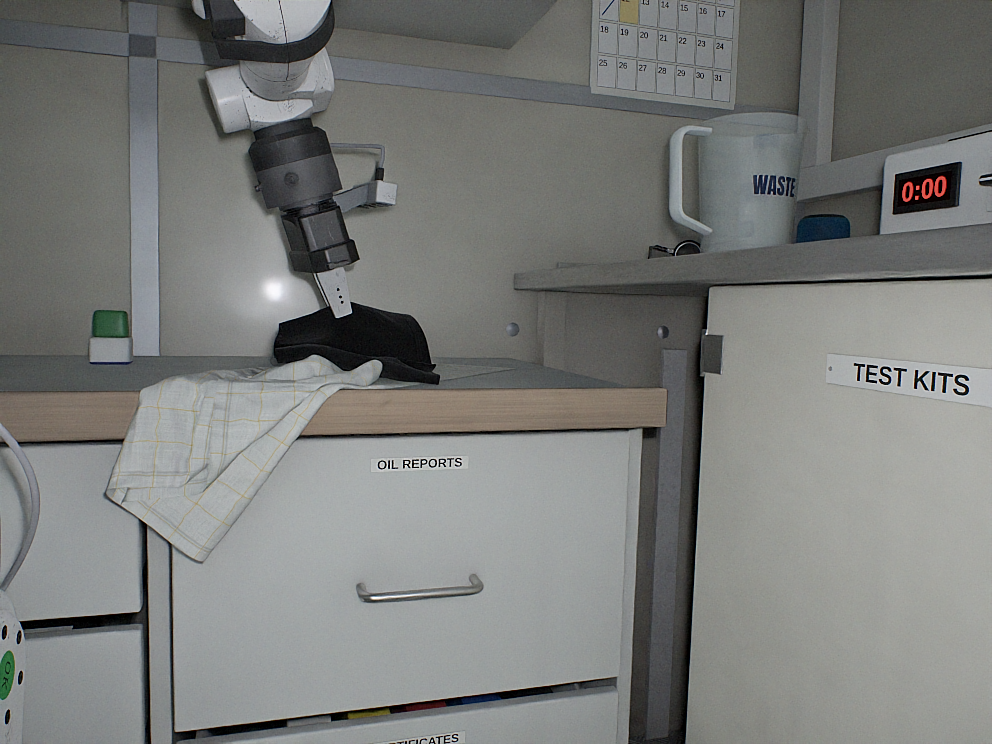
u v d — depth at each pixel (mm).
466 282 1307
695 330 1444
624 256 1388
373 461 763
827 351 617
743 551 726
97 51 1111
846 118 1378
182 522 667
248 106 789
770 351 688
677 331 1433
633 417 803
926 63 1208
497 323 1329
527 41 1300
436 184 1277
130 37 1122
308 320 874
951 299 504
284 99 753
